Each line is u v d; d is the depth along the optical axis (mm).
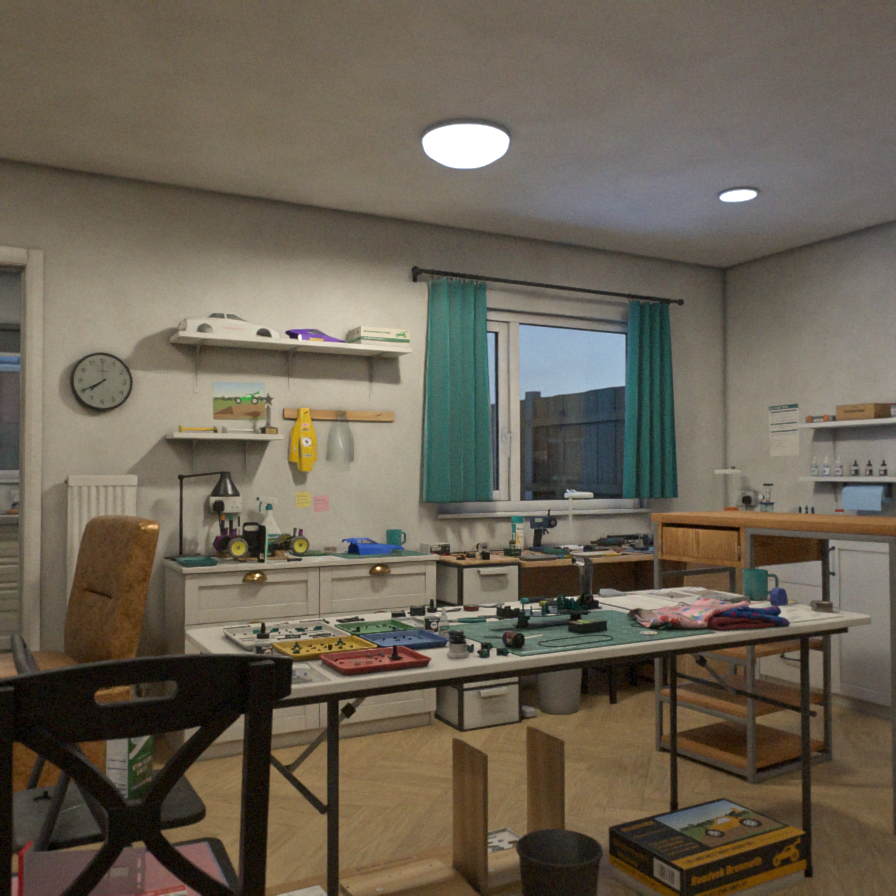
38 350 3582
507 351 4768
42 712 1092
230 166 3633
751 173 3732
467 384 4409
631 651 2057
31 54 2661
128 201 3777
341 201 4103
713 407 5387
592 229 4584
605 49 2637
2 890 1080
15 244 3563
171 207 3862
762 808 2962
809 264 4890
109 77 2816
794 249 4982
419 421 4420
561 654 1966
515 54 2668
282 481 4073
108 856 1142
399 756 3515
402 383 4380
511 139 3346
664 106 3048
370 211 4261
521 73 2794
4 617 4951
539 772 2570
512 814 2915
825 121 3182
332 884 1785
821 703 3478
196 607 3444
